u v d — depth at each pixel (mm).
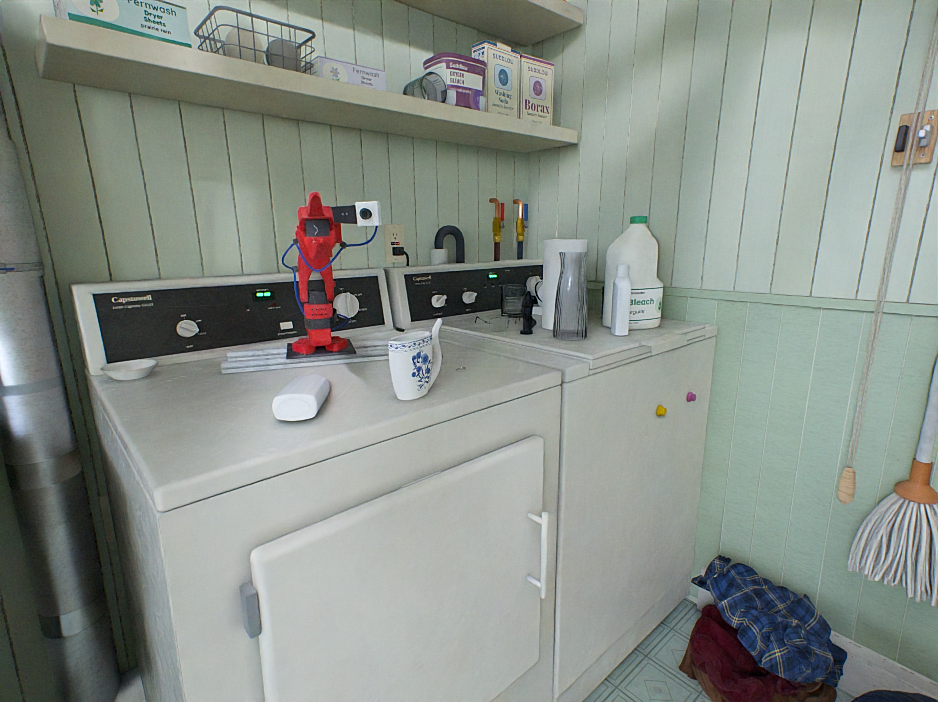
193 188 1153
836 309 1221
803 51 1196
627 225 1594
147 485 560
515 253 1882
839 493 1234
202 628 589
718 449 1488
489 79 1469
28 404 913
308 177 1321
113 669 1101
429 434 770
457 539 801
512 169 1800
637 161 1536
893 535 1122
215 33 1135
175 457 605
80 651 1034
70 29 803
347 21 1323
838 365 1236
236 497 588
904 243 1115
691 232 1448
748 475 1437
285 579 611
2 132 854
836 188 1187
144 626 883
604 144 1611
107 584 1177
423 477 776
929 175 1071
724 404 1454
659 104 1461
